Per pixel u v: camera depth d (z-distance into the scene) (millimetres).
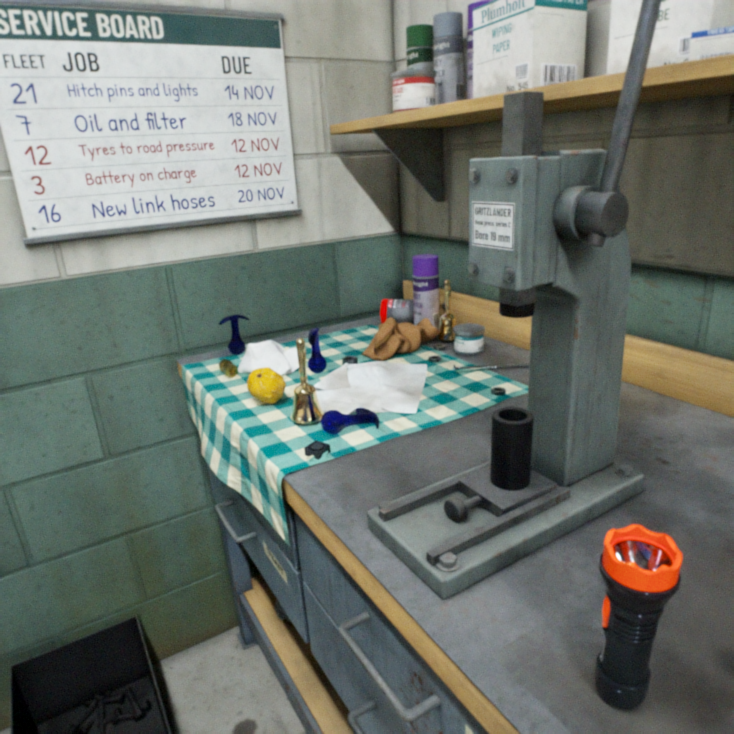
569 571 587
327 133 1427
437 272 1356
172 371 1380
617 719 427
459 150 1338
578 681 461
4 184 1095
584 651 490
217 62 1228
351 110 1441
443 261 1488
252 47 1258
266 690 1477
